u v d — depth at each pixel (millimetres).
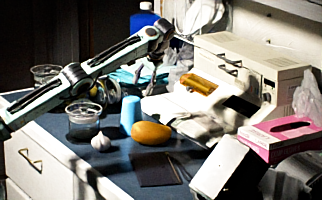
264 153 2159
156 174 2190
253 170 1848
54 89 2108
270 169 2012
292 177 1973
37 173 2597
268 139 2162
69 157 2317
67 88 2112
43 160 2537
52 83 2117
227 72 2490
